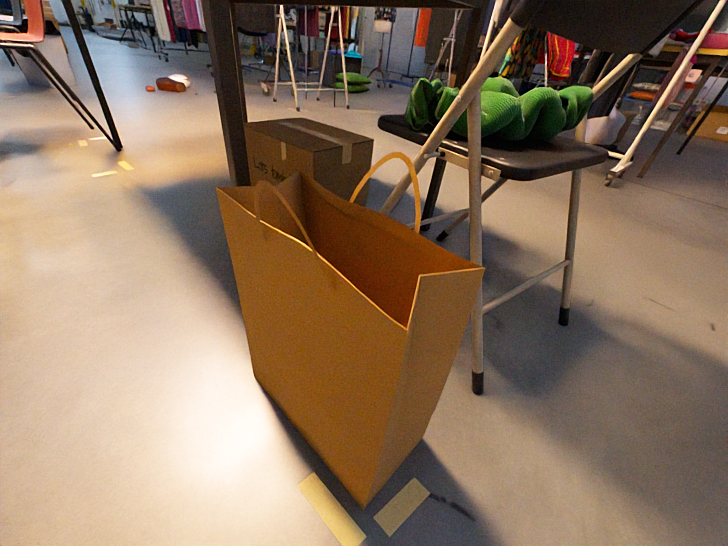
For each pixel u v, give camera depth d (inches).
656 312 37.16
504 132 22.87
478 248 21.52
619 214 62.03
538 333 32.27
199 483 18.85
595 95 26.46
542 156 21.50
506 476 20.86
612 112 109.22
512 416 24.43
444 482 20.20
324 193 17.86
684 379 29.20
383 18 188.92
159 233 40.37
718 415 26.37
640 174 85.63
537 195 66.31
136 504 17.74
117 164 57.47
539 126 23.41
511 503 19.62
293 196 18.81
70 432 20.42
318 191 18.27
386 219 15.03
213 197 50.35
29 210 41.77
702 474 22.25
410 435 19.79
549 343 31.26
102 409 21.80
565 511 19.55
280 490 18.97
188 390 23.54
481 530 18.34
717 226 62.00
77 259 34.58
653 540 18.78
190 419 21.84
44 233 37.90
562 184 74.29
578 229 54.27
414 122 24.53
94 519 17.04
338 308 11.80
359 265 19.20
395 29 323.18
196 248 38.49
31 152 58.06
